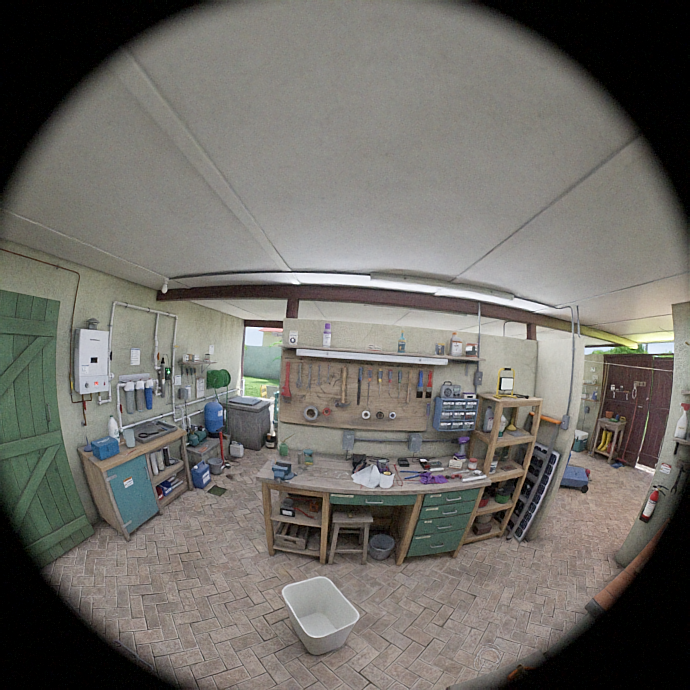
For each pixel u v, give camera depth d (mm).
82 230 579
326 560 1431
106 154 265
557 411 1445
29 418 462
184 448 2061
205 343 3242
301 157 527
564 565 678
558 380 1491
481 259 1055
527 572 832
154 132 286
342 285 1935
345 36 136
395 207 772
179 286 1976
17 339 404
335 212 851
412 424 1864
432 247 1063
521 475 1444
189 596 698
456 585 990
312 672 351
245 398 4136
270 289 1992
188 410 2805
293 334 1838
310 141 460
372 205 779
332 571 1301
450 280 1502
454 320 3016
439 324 3515
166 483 1815
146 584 610
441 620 680
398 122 366
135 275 1475
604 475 1592
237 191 676
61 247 618
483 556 1237
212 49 119
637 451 1307
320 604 846
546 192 418
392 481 1404
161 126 272
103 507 909
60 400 828
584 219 423
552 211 479
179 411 2594
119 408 1467
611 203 268
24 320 448
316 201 775
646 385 1422
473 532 1535
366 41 145
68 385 929
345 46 160
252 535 1617
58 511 470
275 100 302
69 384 941
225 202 722
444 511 1329
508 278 1228
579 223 460
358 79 247
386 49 159
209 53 126
